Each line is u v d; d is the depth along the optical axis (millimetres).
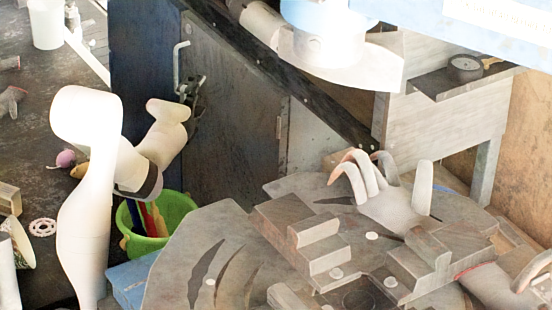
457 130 1995
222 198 2526
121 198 2771
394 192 1667
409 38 1797
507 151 2095
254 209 1596
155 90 2670
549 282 952
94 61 3290
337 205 1662
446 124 1967
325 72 1069
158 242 2412
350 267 1531
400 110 1876
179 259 1551
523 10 876
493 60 1878
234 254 1564
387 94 1850
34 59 3293
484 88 1977
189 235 1594
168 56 2549
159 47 2577
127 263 1675
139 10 2613
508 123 2069
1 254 1409
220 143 2451
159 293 1493
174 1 2458
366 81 1059
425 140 1957
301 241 1515
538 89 1969
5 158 2887
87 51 3335
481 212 1660
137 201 2543
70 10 3526
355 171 1638
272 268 1543
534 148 2025
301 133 2240
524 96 2007
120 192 2089
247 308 1476
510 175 2108
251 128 2305
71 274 1883
